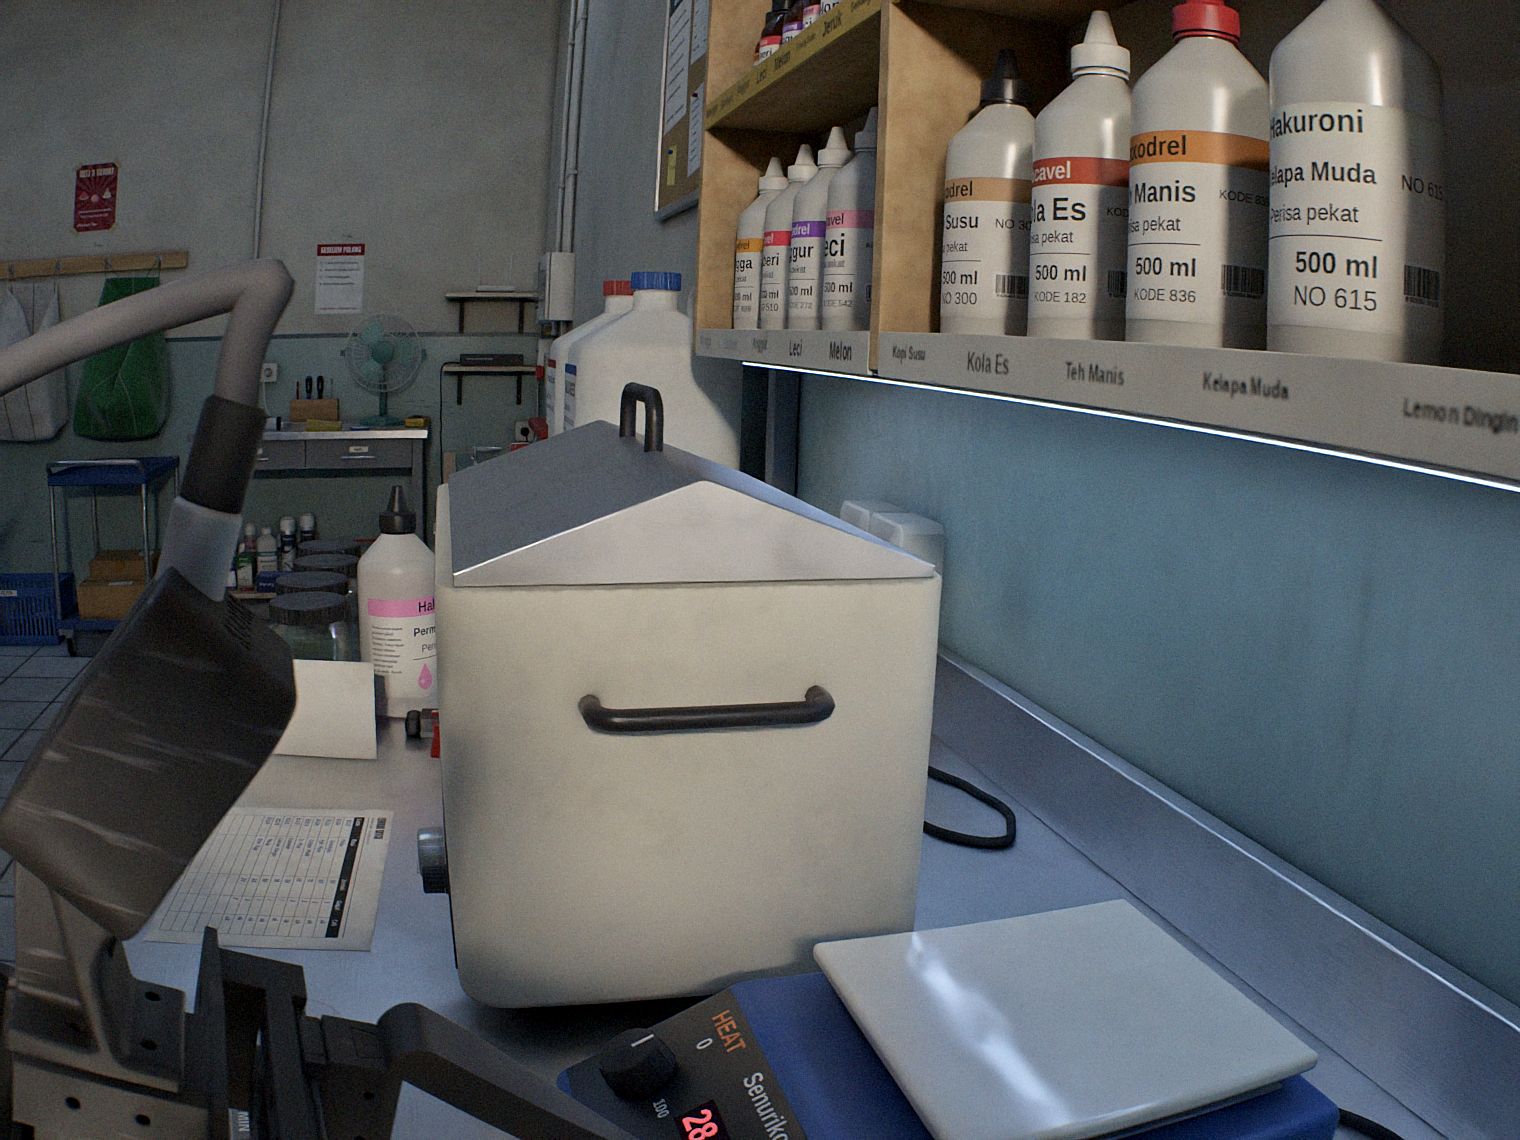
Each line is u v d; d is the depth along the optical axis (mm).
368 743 854
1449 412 304
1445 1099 417
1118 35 690
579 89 3686
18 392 3945
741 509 511
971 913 665
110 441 4424
